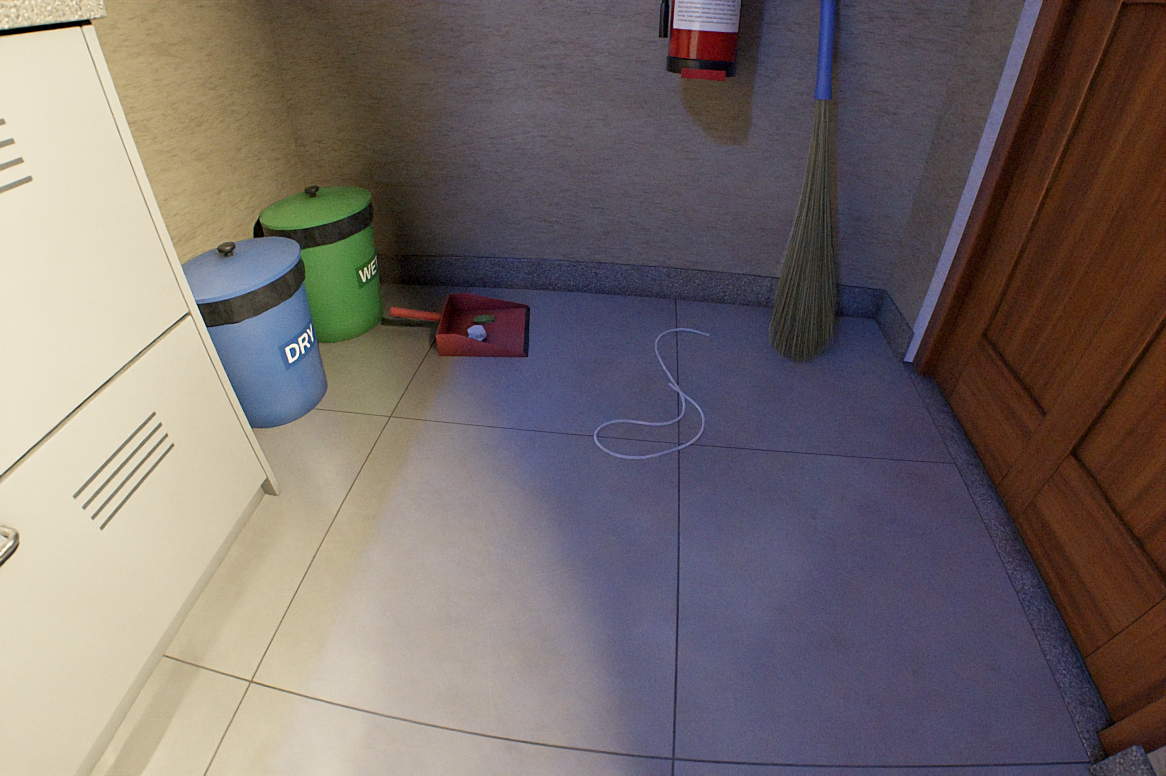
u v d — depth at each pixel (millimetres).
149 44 850
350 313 1337
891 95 1119
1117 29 668
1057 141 810
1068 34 761
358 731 643
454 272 1573
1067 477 771
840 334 1417
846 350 1357
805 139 1221
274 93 1244
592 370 1276
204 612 762
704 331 1413
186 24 924
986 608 770
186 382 709
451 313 1470
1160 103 605
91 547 555
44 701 481
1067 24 757
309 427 1114
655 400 1192
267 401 1064
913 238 1270
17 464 466
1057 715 624
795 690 692
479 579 842
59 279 494
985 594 790
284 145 1328
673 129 1256
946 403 1193
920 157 1195
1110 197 708
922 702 662
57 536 509
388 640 752
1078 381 763
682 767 617
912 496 967
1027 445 881
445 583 834
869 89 1120
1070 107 772
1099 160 727
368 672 710
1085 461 746
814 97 1070
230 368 991
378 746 629
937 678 687
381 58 1212
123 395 598
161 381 661
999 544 867
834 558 865
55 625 502
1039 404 872
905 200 1269
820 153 1104
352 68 1232
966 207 1055
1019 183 923
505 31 1151
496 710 677
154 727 615
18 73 411
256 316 948
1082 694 643
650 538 908
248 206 1228
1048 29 775
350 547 880
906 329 1281
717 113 1216
